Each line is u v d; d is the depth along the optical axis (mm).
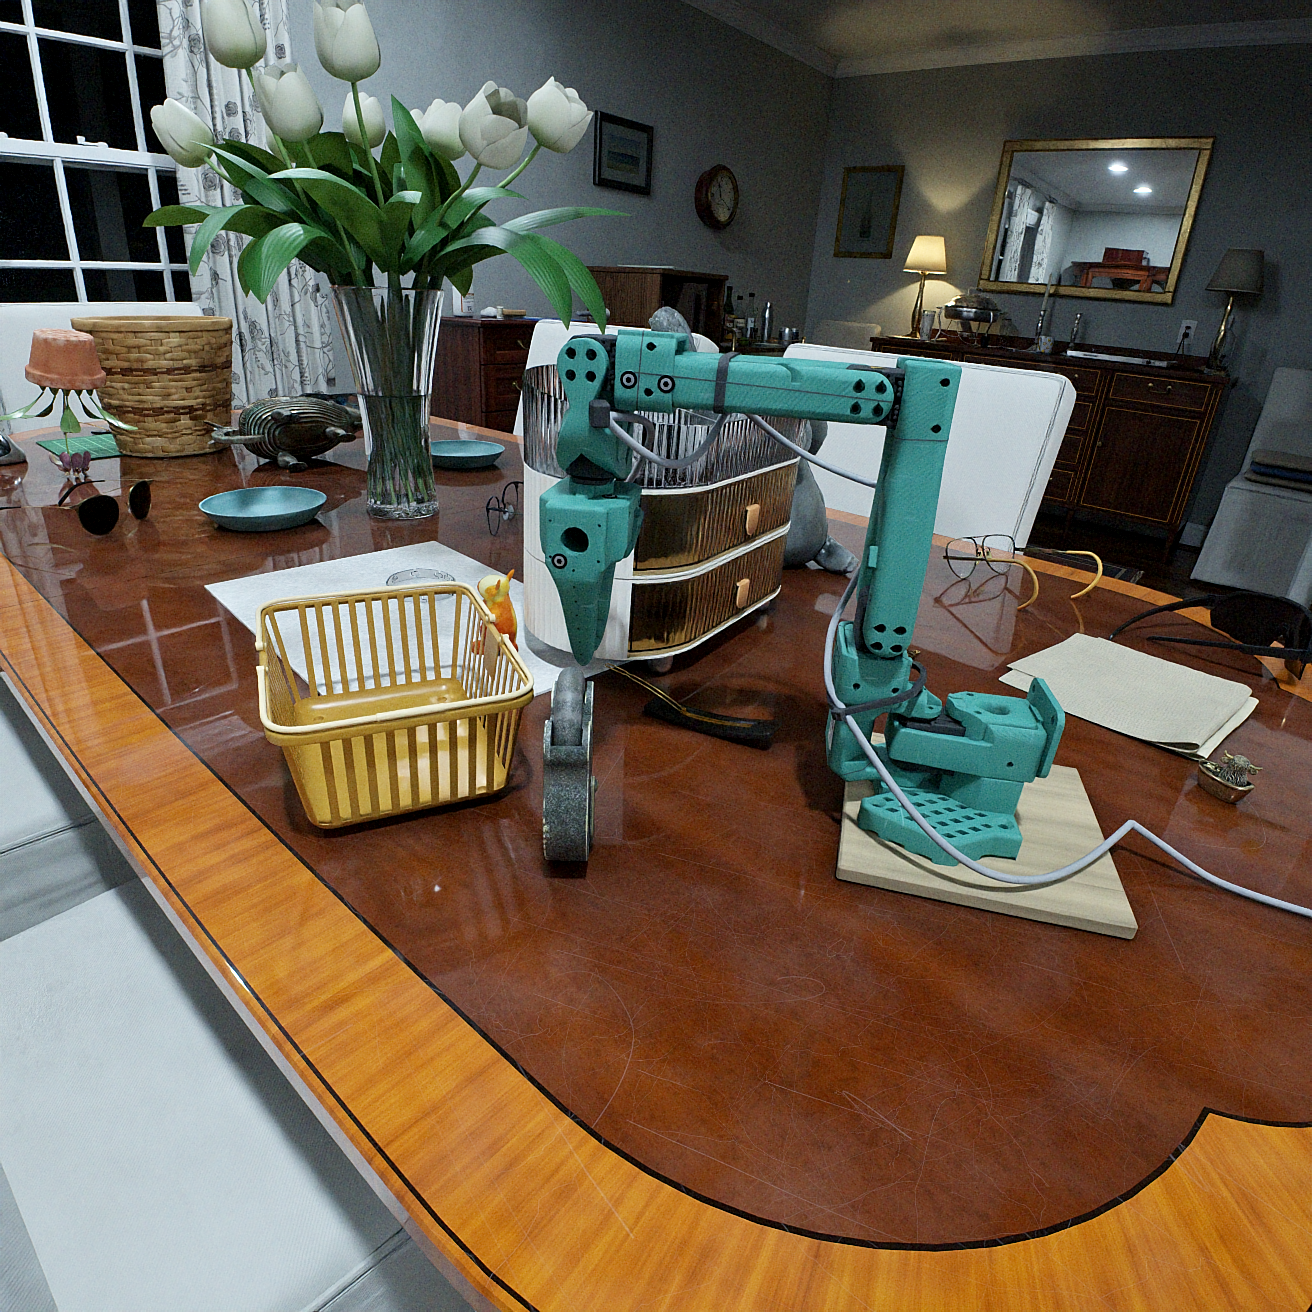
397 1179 255
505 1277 230
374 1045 301
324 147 770
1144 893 409
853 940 369
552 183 3272
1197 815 479
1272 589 3284
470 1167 260
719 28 3696
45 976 620
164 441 1216
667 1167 265
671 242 3937
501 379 2914
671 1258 238
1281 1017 334
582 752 359
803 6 3627
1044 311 4077
